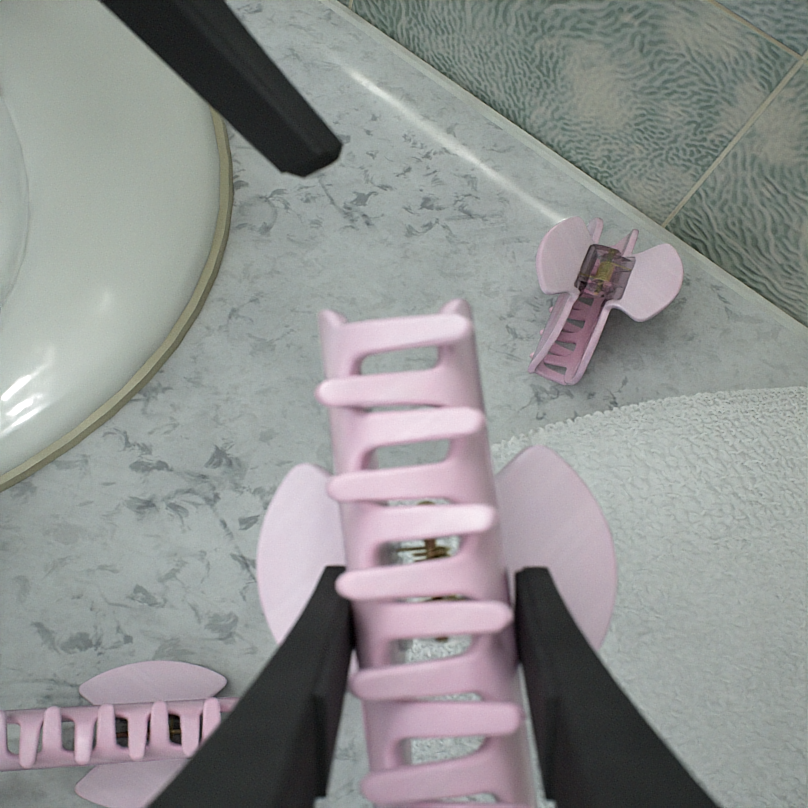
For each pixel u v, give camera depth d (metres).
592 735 0.097
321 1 0.529
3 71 0.469
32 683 0.359
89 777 0.340
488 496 0.139
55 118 0.458
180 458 0.405
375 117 0.500
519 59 0.475
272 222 0.463
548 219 0.486
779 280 0.469
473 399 0.140
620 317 0.467
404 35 0.517
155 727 0.313
